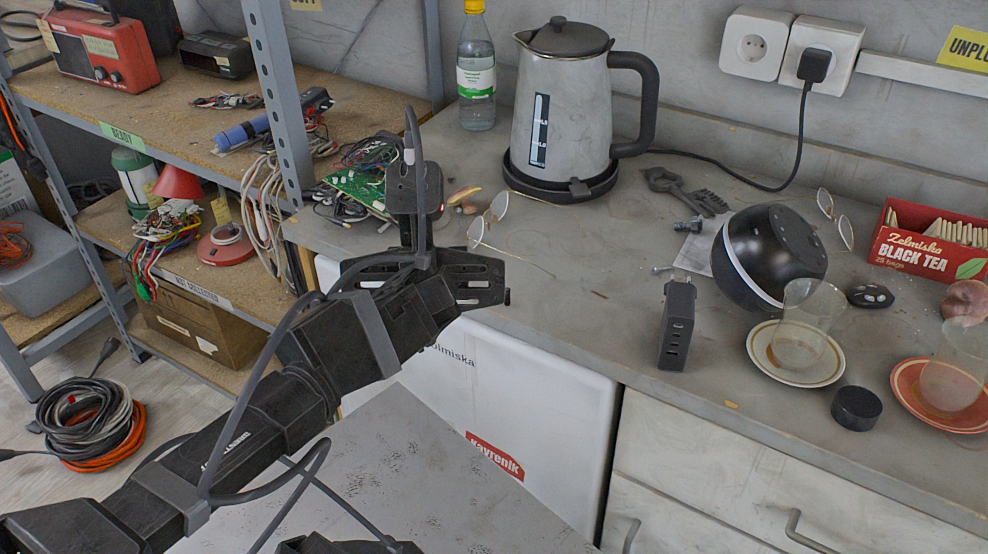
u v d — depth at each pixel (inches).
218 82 58.64
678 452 33.19
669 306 29.91
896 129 38.67
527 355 36.13
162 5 60.82
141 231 63.51
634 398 32.73
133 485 15.73
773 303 31.81
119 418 69.67
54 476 69.71
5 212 87.70
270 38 38.53
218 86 58.06
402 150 40.05
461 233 39.57
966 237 34.96
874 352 32.17
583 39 37.79
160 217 63.89
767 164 42.98
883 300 34.14
